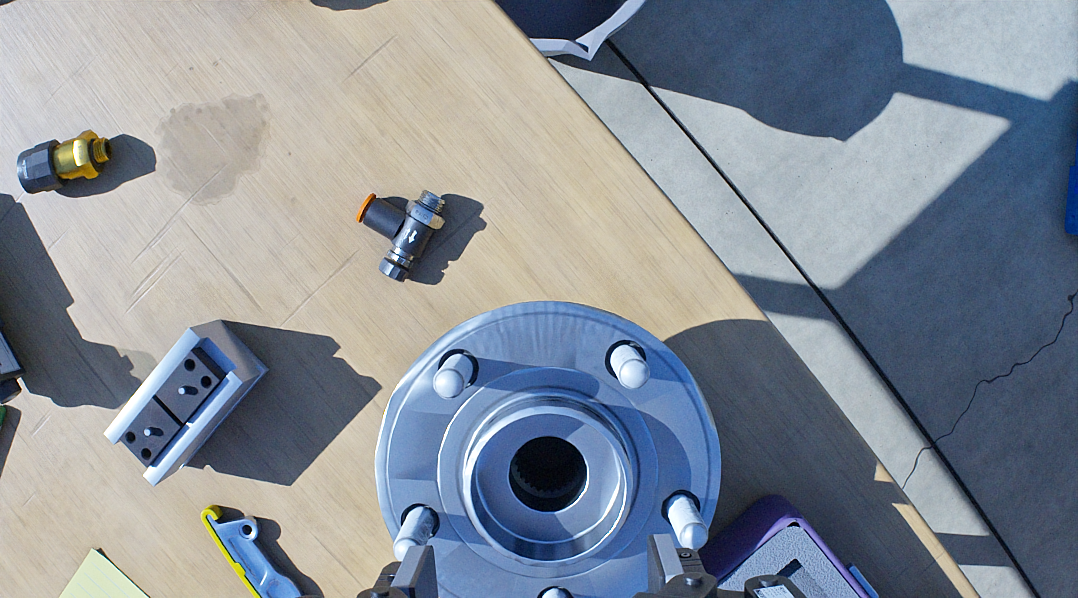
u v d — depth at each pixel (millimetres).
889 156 1295
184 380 397
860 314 1317
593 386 369
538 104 429
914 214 1302
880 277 1311
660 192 432
